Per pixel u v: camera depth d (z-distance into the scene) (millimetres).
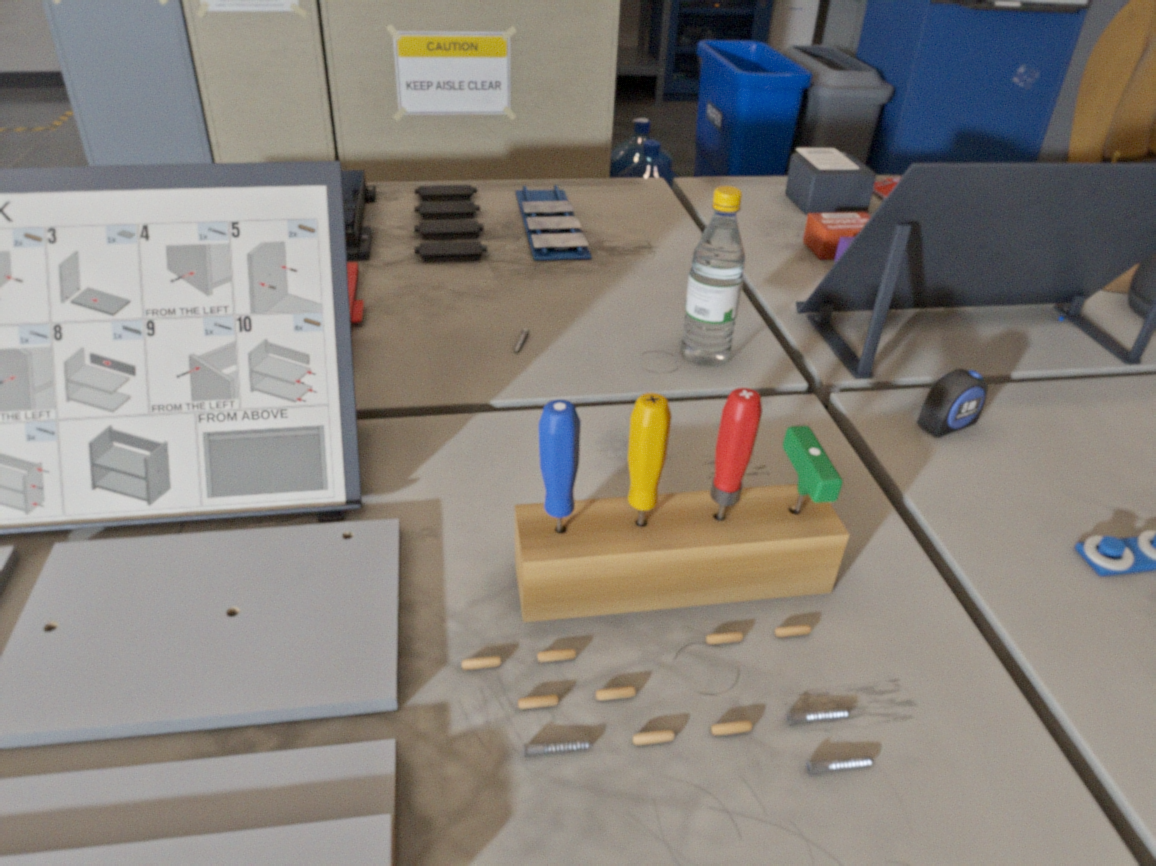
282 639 658
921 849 555
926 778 598
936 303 1175
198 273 769
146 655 639
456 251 1268
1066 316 1205
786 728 629
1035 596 750
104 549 729
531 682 654
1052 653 697
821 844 556
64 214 751
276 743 601
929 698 656
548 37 2642
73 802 540
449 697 640
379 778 565
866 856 550
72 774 556
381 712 626
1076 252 1071
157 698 608
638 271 1273
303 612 681
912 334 1146
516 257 1297
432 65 2633
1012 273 1110
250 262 776
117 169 758
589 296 1198
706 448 913
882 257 1030
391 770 570
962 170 868
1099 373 1096
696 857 546
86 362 755
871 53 3145
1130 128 2967
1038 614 732
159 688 615
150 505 765
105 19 2414
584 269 1271
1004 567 779
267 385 780
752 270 1293
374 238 1335
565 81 2729
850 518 828
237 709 604
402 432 914
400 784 579
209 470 773
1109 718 645
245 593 695
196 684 620
